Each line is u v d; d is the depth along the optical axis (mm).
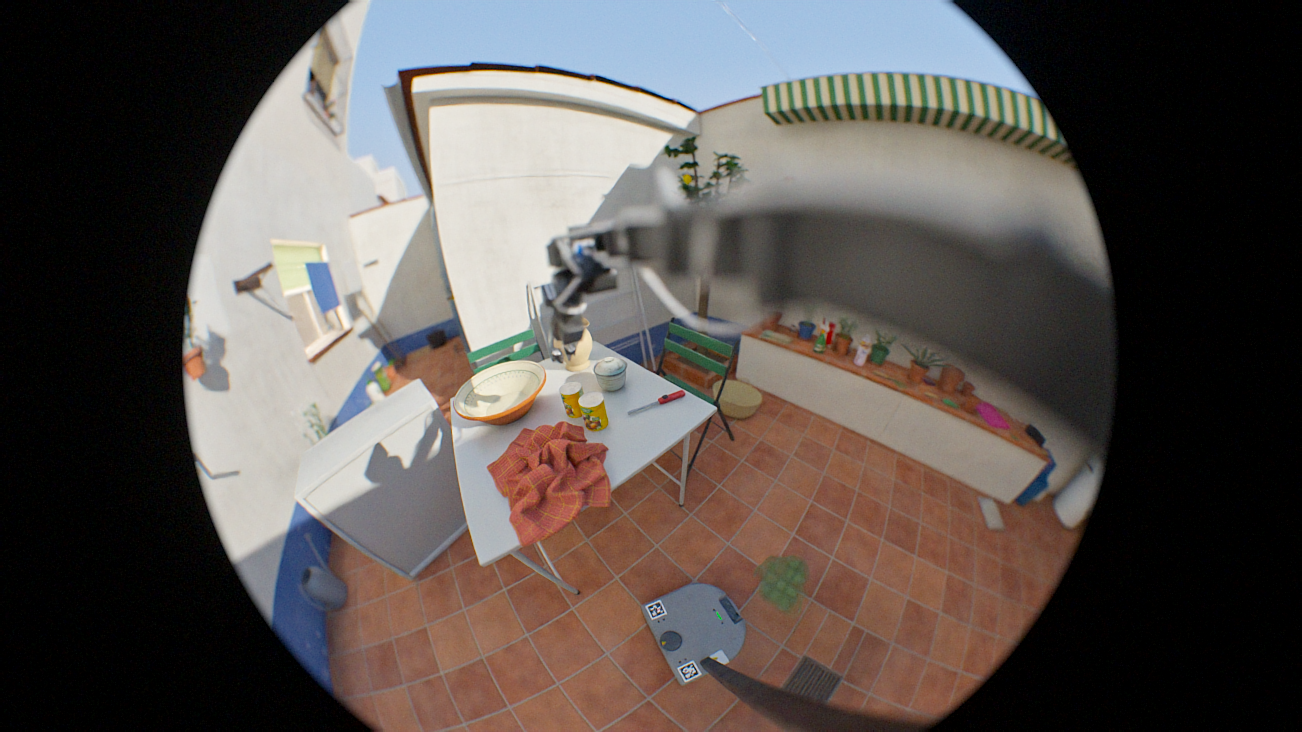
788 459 1333
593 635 578
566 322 398
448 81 536
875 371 1249
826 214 61
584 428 727
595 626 612
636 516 1101
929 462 972
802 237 73
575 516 445
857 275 58
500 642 475
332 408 1094
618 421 753
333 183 1102
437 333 3376
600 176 1512
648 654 513
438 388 2184
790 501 1076
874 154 927
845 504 973
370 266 2217
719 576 794
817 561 753
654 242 190
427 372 2524
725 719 244
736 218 101
